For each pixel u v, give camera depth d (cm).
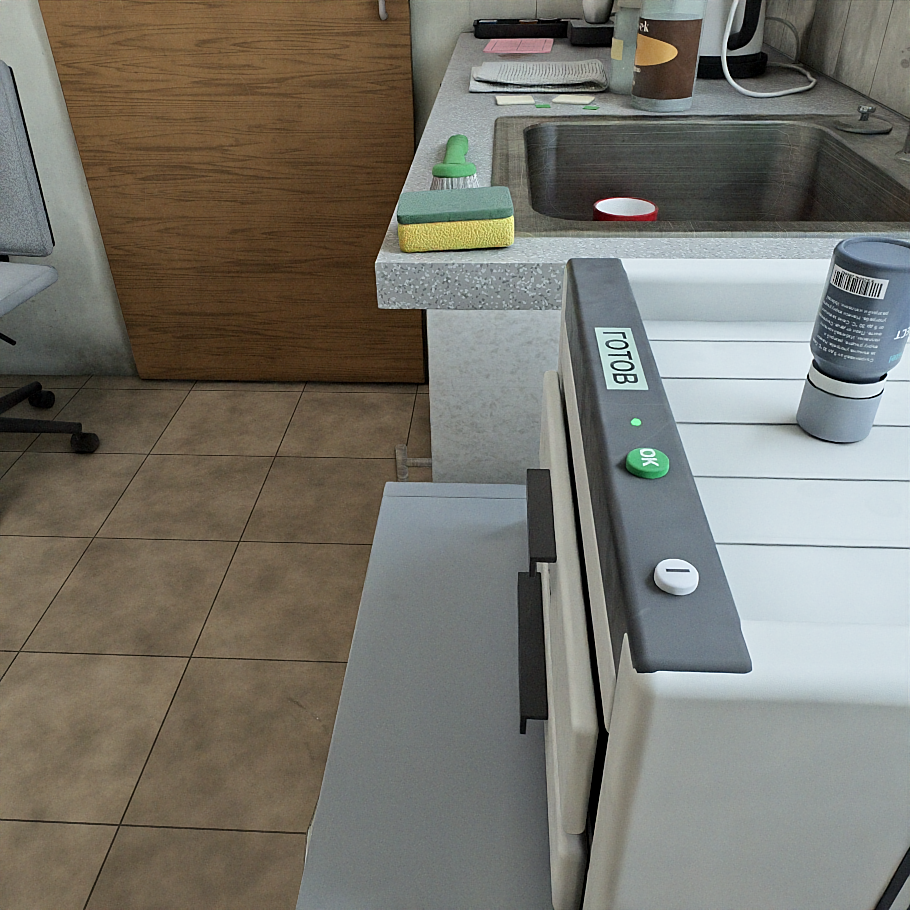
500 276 64.2
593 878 33.7
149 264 215.0
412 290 65.3
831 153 96.5
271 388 232.0
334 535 176.9
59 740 134.0
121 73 188.2
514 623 58.5
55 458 203.9
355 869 43.7
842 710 24.9
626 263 53.6
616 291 49.5
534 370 68.9
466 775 48.3
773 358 49.3
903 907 31.2
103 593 162.9
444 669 55.1
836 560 34.1
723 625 26.4
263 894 112.4
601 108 111.6
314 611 157.8
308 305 219.2
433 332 67.4
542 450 56.1
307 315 220.9
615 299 48.5
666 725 25.8
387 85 186.4
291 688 142.2
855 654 25.5
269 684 143.0
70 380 238.1
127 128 195.3
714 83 125.7
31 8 185.0
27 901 112.2
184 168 200.0
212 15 180.2
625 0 113.1
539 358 68.2
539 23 179.0
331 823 45.9
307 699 140.2
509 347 67.8
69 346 235.2
